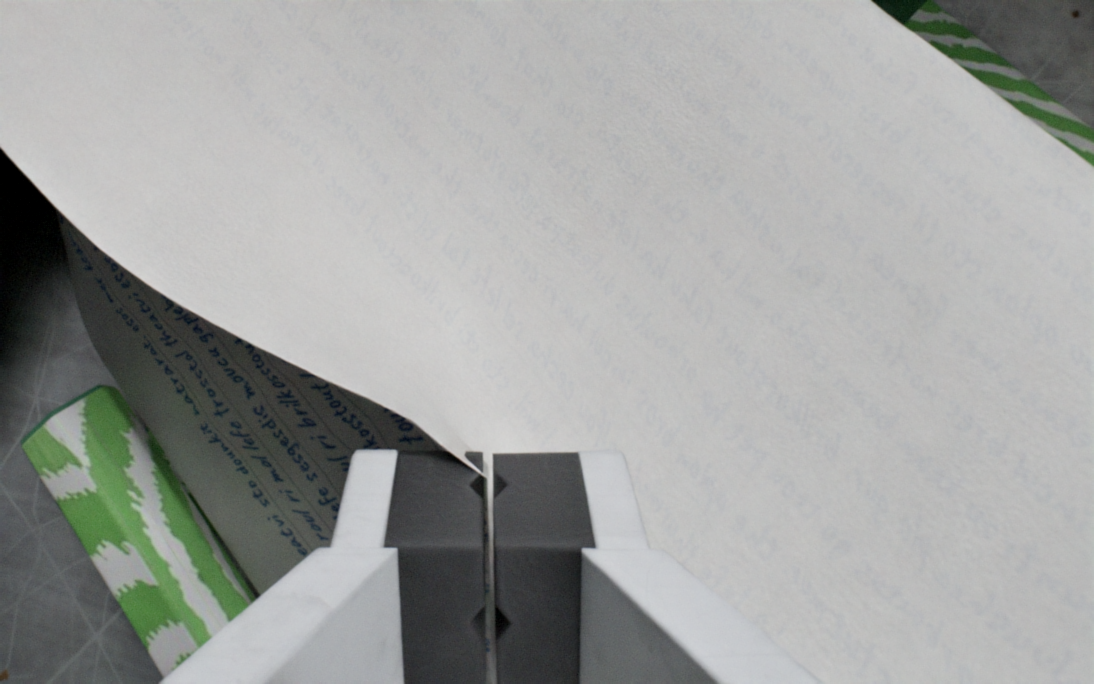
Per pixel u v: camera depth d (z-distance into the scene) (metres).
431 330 0.119
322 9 0.134
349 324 0.112
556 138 0.126
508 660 0.084
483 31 0.130
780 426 0.108
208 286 0.106
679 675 0.069
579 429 0.115
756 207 0.116
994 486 0.099
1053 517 0.096
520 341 0.119
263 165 0.123
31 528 0.171
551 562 0.080
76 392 0.177
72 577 0.169
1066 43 0.194
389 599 0.080
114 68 0.126
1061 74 0.193
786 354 0.110
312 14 0.134
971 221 0.107
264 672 0.066
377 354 0.109
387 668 0.081
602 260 0.121
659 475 0.111
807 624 0.101
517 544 0.080
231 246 0.114
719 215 0.118
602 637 0.078
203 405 0.143
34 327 0.176
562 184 0.125
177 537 0.143
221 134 0.124
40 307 0.177
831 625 0.100
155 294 0.141
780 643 0.101
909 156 0.111
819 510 0.104
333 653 0.073
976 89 0.116
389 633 0.081
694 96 0.122
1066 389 0.099
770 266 0.114
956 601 0.097
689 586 0.074
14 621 0.168
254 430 0.137
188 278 0.106
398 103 0.129
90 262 0.150
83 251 0.150
